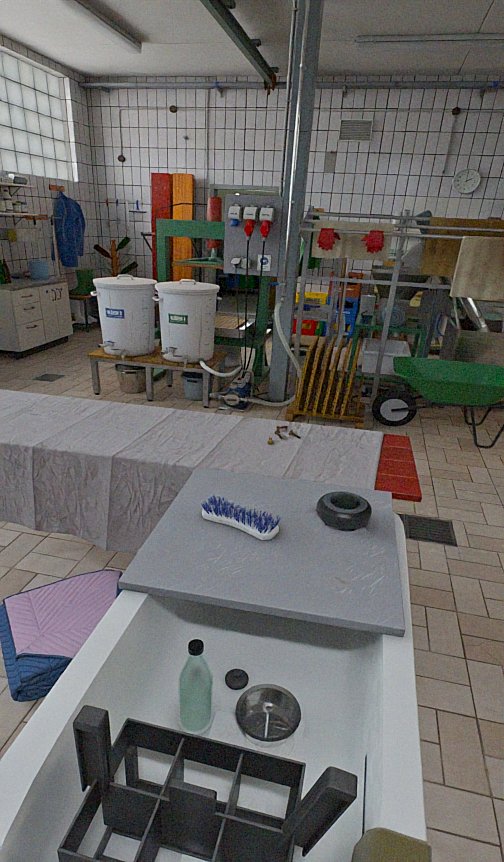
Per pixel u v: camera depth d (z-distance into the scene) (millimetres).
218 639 1264
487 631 1971
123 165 6558
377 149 5850
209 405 4204
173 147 6328
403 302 4307
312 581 1132
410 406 3825
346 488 1538
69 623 1732
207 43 4795
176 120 6187
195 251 6847
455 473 3239
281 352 4141
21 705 1586
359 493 1513
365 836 699
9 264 5443
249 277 10443
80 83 6070
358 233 3313
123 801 759
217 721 1059
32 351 5413
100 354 4140
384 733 828
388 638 1019
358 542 1279
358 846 702
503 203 5809
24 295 5042
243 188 6347
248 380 4733
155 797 734
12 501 1902
